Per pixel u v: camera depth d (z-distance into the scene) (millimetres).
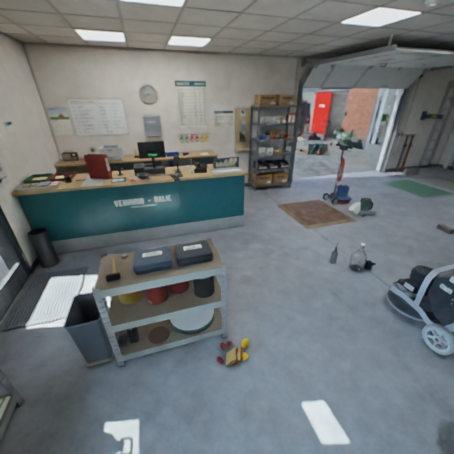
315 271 3098
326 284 2881
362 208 4564
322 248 3576
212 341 2204
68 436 1584
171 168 3896
